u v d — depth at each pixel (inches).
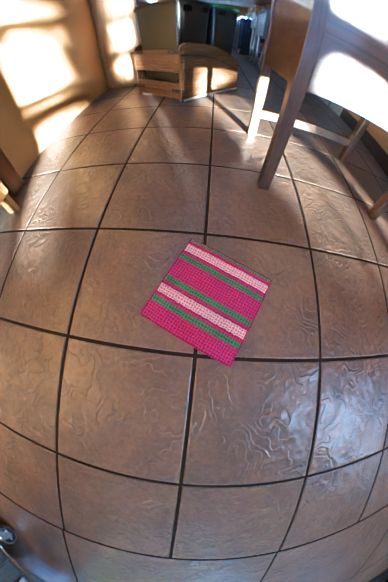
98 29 19.77
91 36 20.78
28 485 10.47
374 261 19.45
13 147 20.78
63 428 13.56
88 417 14.12
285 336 16.58
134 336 16.67
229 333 16.61
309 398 14.58
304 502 10.51
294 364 15.71
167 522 10.43
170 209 21.29
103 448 13.17
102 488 11.61
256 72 52.94
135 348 16.39
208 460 13.01
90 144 27.29
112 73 35.36
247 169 24.09
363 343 16.02
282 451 12.99
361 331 16.47
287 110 12.38
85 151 26.52
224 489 11.89
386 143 24.44
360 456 11.63
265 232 20.31
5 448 11.78
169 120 29.45
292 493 11.15
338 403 14.15
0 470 10.44
